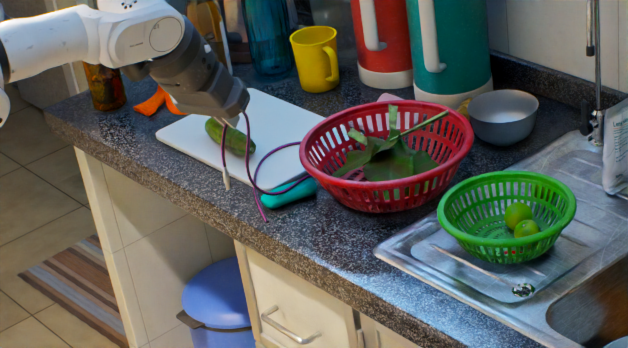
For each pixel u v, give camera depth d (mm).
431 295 1740
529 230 1774
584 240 1812
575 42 2096
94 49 1551
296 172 2061
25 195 3919
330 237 1899
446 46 2121
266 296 2092
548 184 1838
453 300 1724
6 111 1494
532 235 1715
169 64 1641
